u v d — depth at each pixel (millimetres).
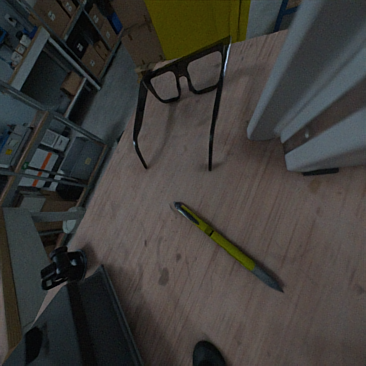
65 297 124
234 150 140
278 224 107
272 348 91
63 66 2140
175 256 140
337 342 79
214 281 117
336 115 56
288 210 106
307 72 56
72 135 2442
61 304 124
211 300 114
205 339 109
